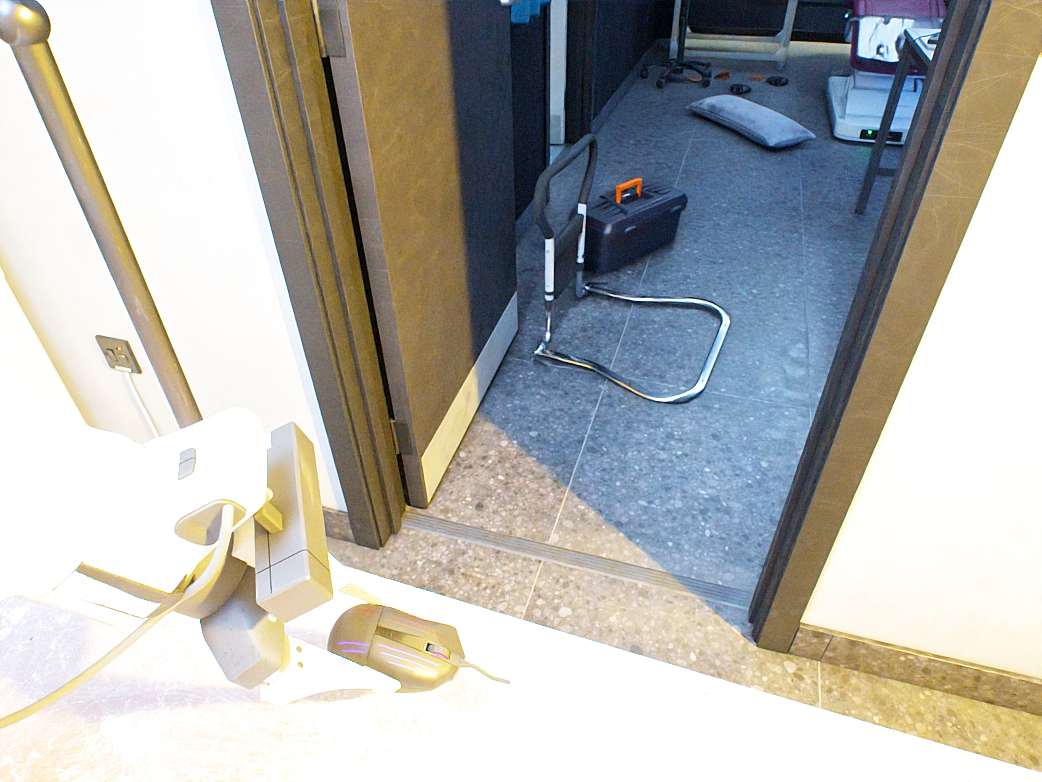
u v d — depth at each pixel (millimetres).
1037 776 479
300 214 1038
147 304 436
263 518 342
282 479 379
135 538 309
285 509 362
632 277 2557
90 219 394
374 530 1504
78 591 306
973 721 1210
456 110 1426
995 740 1182
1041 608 1072
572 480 1716
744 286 2488
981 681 1204
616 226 2451
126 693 543
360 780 488
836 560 1146
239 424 347
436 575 1492
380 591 618
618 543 1553
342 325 1206
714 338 2218
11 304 1307
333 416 1301
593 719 521
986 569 1058
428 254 1400
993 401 884
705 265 2624
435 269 1451
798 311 2343
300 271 1100
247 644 358
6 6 321
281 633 375
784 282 2507
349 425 1308
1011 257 770
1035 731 1192
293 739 512
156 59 954
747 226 2902
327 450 1396
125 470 318
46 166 1148
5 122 1115
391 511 1533
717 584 1457
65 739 513
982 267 786
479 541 1563
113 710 531
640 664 556
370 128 1081
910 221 779
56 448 295
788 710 523
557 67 3533
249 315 1220
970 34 656
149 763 499
